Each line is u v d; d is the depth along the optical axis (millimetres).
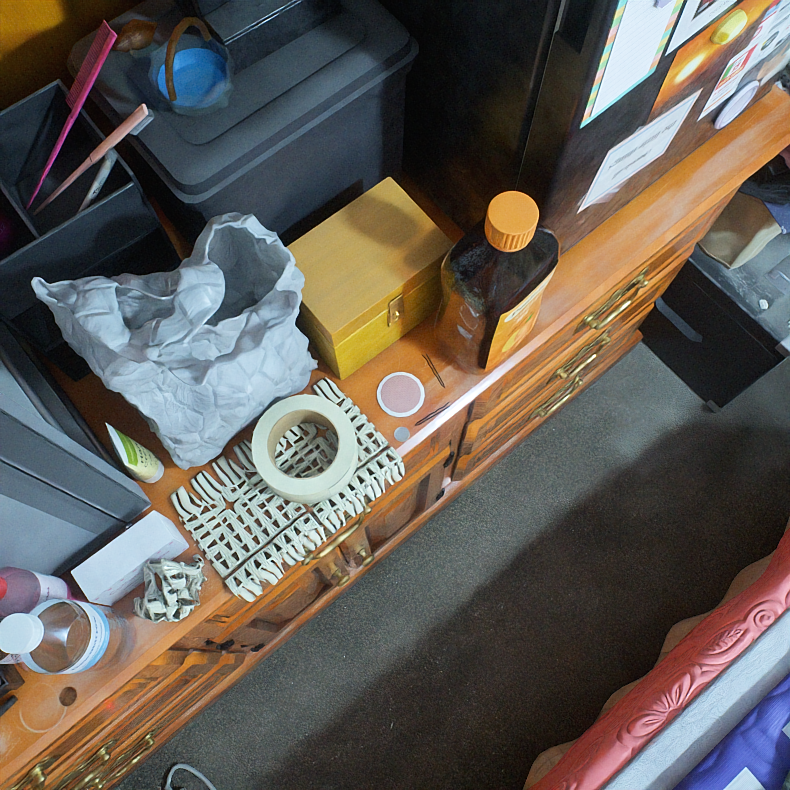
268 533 842
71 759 1032
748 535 1628
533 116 692
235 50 689
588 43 565
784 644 1009
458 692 1532
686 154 964
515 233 668
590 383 1703
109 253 761
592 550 1621
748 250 1375
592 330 1230
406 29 731
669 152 903
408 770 1487
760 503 1651
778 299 1419
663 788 951
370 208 821
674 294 1556
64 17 820
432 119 829
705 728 975
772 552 1579
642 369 1755
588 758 1010
